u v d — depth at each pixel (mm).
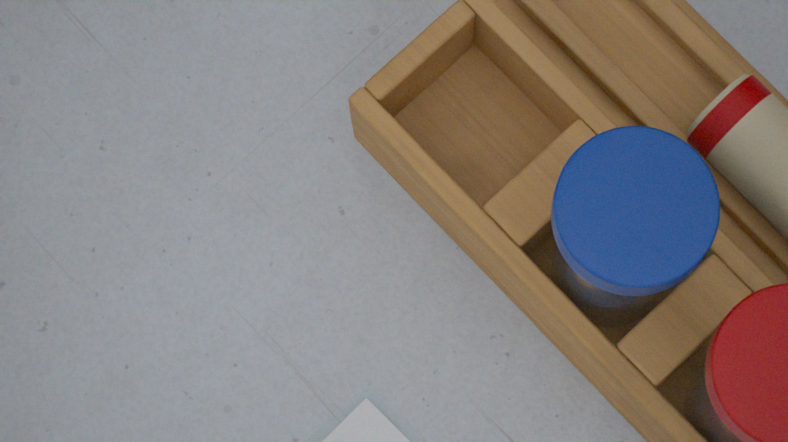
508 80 640
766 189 602
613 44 643
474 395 628
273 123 650
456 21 610
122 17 660
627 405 603
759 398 523
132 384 631
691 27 635
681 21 636
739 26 656
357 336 633
